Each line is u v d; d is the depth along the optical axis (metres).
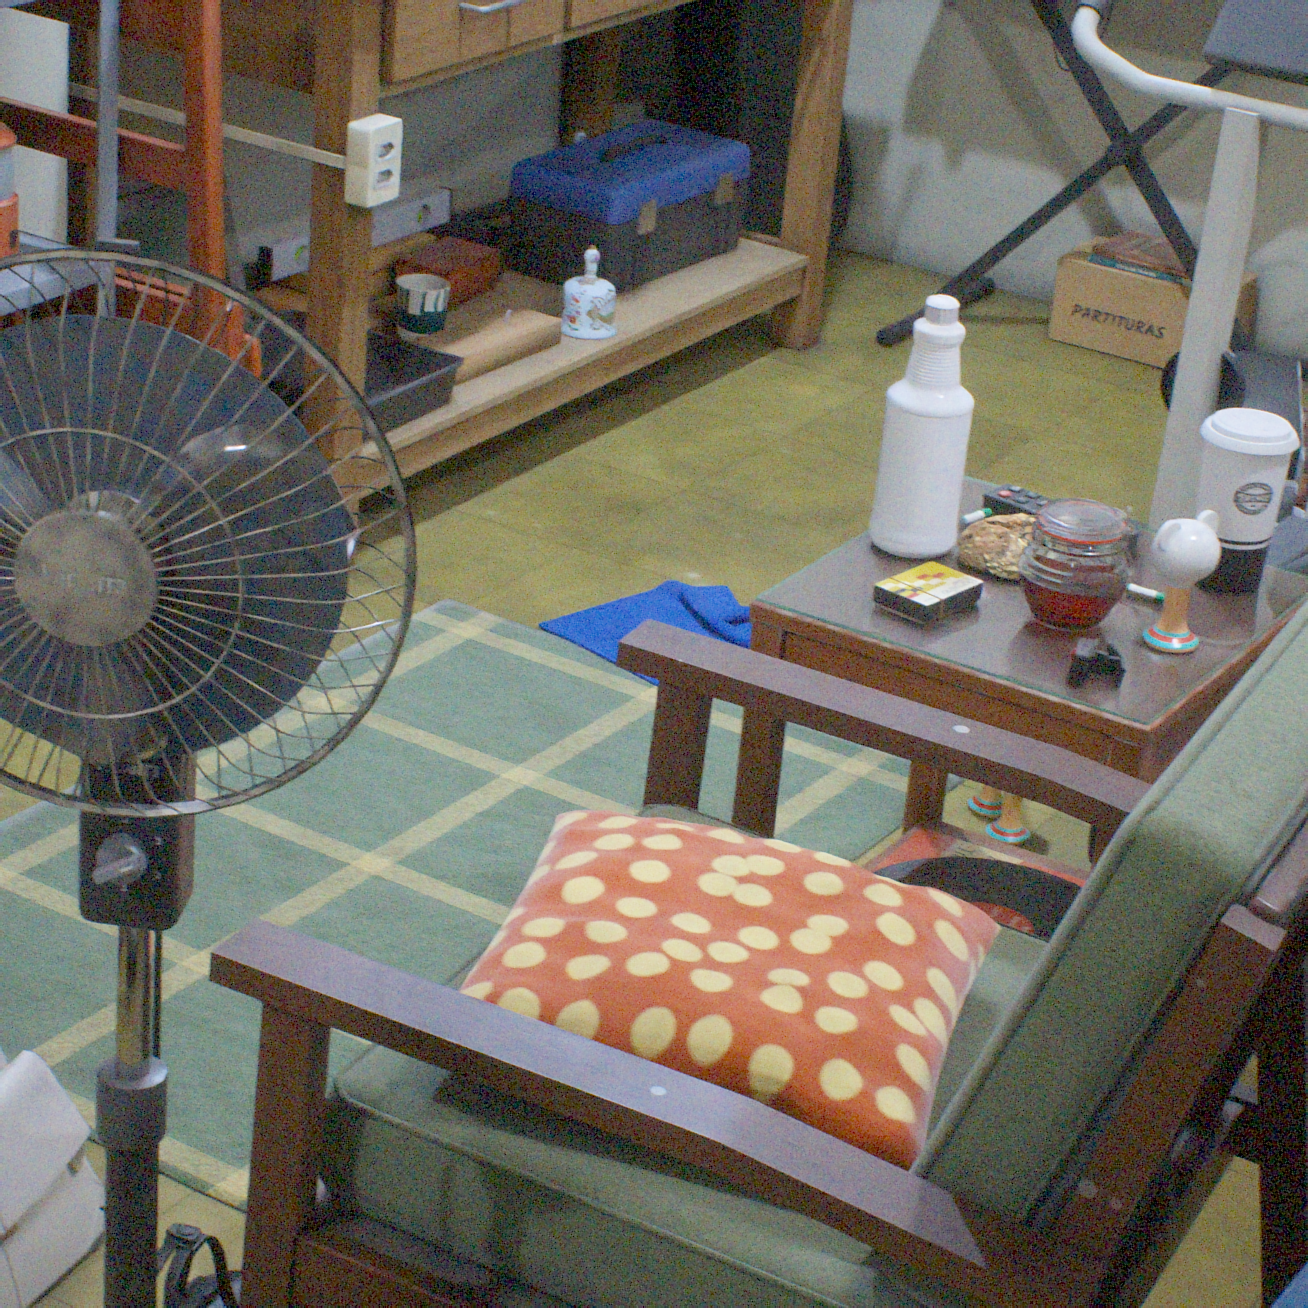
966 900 3.491
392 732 4.164
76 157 4.226
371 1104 2.614
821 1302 2.476
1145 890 2.251
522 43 4.560
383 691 4.269
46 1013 3.499
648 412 5.275
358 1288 2.606
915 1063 2.602
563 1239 2.558
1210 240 3.404
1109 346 5.698
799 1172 2.363
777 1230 2.530
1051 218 5.610
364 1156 2.619
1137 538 3.389
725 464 5.097
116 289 4.278
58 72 4.456
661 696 3.117
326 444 4.496
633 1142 2.605
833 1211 2.351
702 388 5.395
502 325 4.965
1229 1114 2.975
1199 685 3.109
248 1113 3.357
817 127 5.440
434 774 4.069
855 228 6.108
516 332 4.942
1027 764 2.967
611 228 5.183
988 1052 2.372
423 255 5.160
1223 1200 3.362
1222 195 3.385
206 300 4.190
